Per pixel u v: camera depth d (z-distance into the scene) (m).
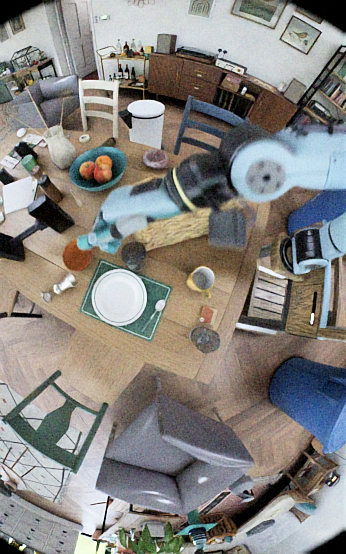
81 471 1.034
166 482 0.655
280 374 1.305
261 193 0.143
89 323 0.586
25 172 0.632
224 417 1.284
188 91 1.378
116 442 0.828
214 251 0.666
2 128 1.443
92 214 0.637
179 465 0.745
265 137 0.102
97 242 0.219
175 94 1.474
